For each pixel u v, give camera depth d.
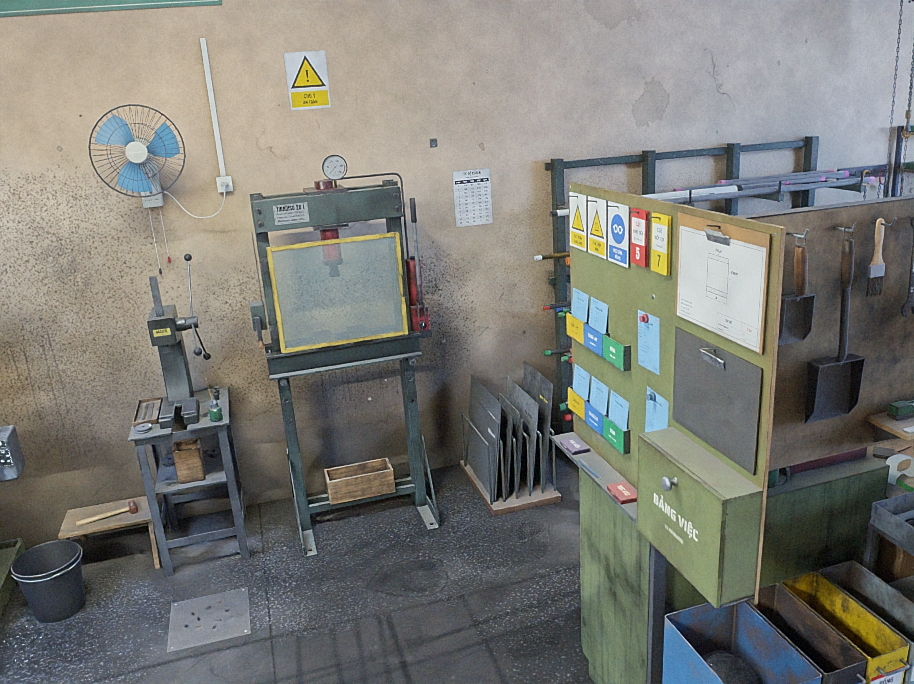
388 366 4.173
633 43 4.055
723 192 4.050
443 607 3.228
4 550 3.721
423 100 3.817
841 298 1.952
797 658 1.948
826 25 4.368
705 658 2.165
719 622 2.198
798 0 4.269
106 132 3.145
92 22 3.291
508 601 3.238
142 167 3.342
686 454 1.729
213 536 3.574
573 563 3.466
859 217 1.965
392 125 3.808
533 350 4.409
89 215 3.513
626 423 2.104
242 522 3.596
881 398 2.176
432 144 3.893
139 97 3.434
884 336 2.110
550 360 4.462
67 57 3.301
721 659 2.151
